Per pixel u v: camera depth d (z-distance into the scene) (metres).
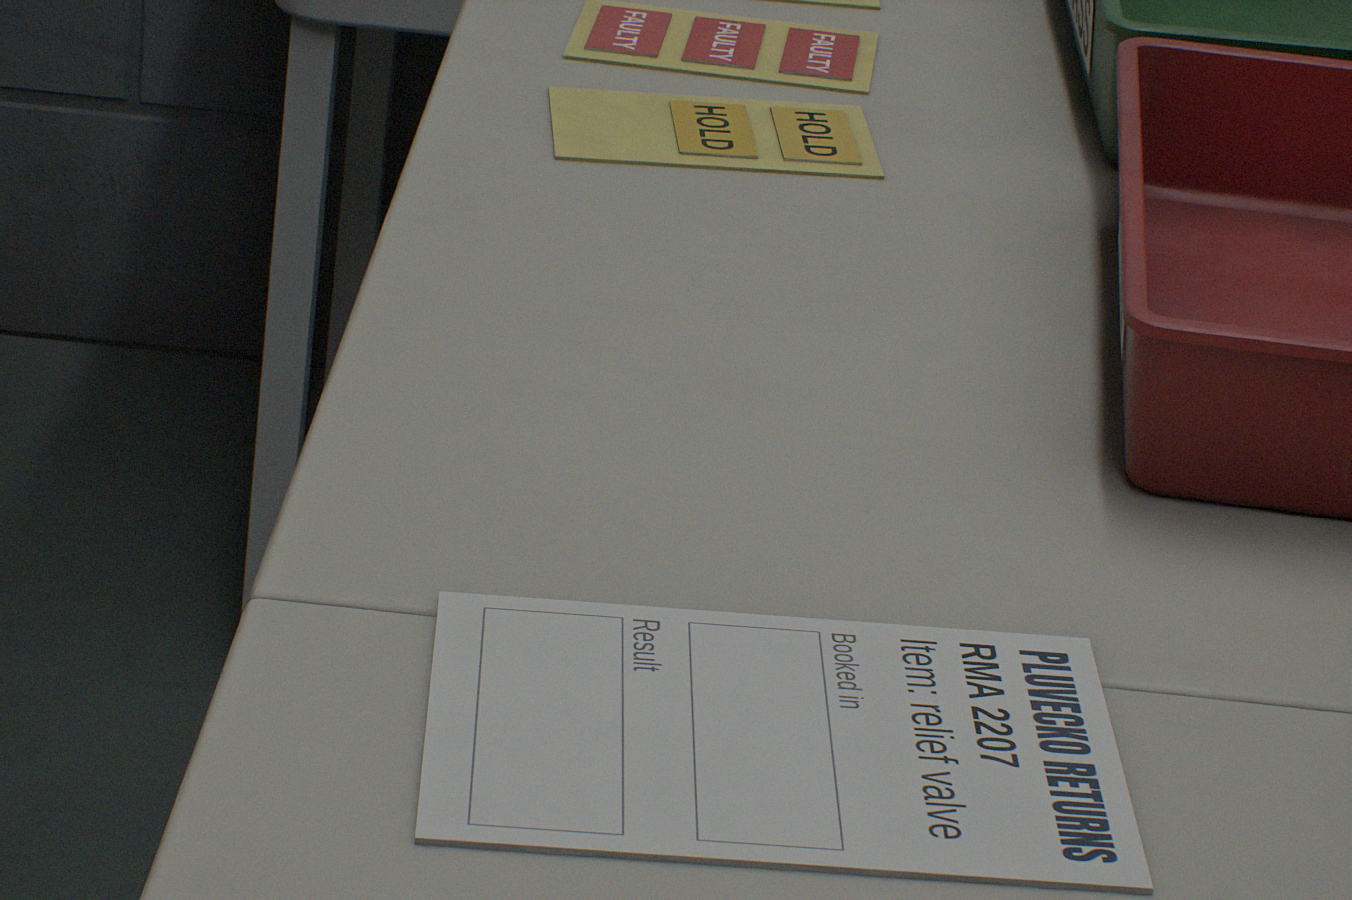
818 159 1.056
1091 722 0.754
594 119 1.073
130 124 2.975
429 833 0.689
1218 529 0.851
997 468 0.871
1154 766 0.742
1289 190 1.045
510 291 0.946
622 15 1.165
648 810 0.704
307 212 2.378
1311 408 0.845
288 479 2.465
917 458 0.872
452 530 0.813
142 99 2.965
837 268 0.983
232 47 2.941
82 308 3.050
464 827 0.692
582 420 0.875
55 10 2.936
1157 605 0.811
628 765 0.719
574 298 0.946
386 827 0.692
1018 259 1.002
